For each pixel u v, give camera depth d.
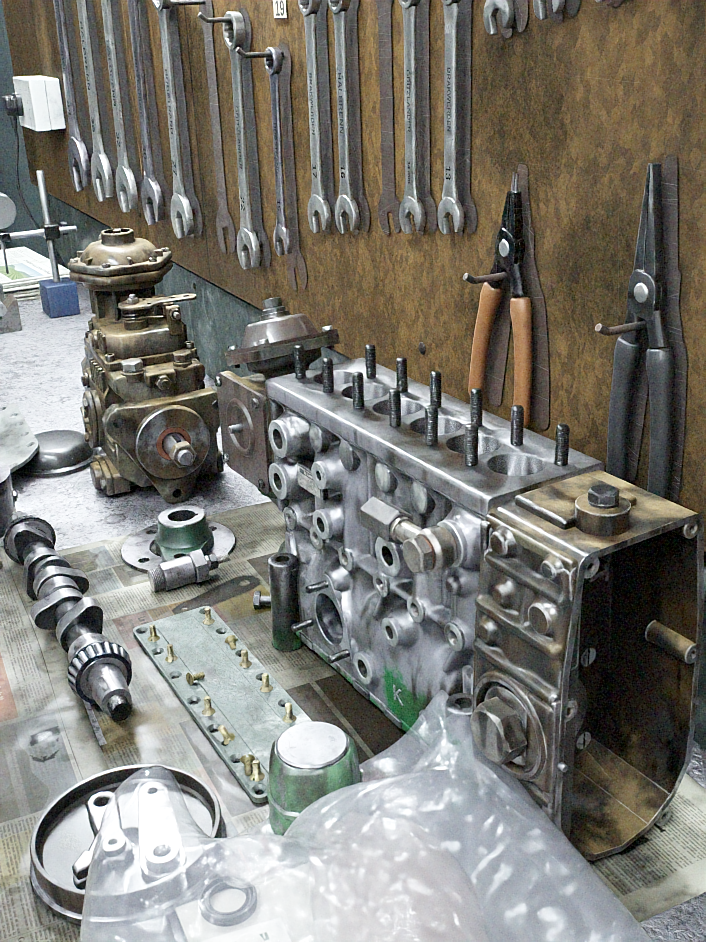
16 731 0.757
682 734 0.632
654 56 0.599
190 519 0.981
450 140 0.770
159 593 0.928
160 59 1.317
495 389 0.811
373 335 0.972
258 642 0.851
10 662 0.838
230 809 0.676
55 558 0.906
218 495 1.113
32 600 0.925
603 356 0.693
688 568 0.587
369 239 0.940
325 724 0.647
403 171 0.864
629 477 0.694
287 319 0.806
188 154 1.298
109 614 0.899
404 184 0.867
